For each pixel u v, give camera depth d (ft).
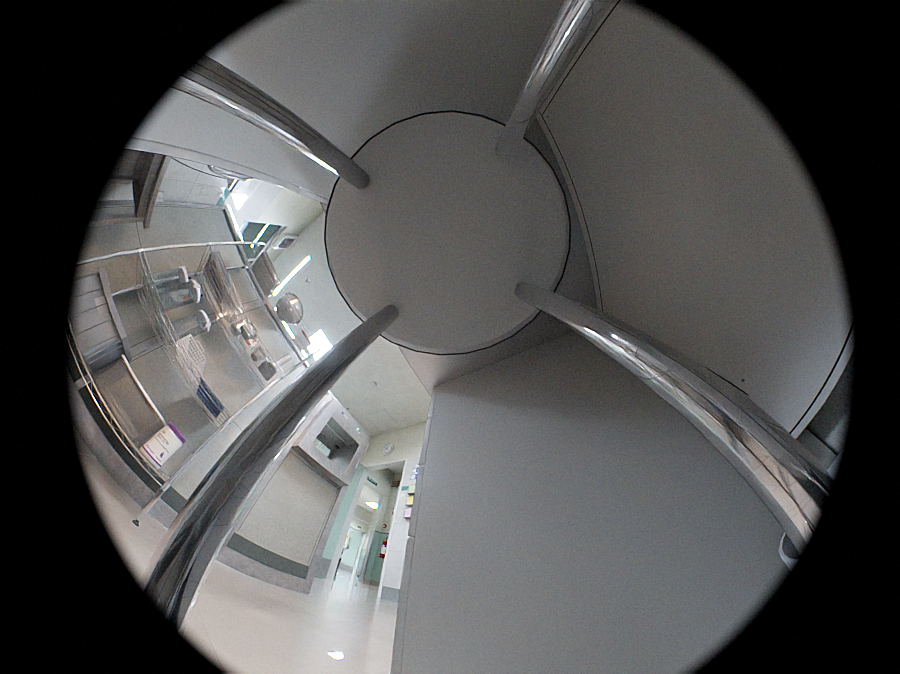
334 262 0.614
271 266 3.326
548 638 0.206
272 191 3.281
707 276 0.484
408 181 0.496
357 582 6.160
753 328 0.291
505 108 0.767
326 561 4.604
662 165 0.402
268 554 1.530
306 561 2.081
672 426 0.619
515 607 0.351
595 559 0.393
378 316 0.581
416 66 0.316
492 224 0.577
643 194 0.626
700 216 0.377
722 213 0.261
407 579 0.558
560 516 0.616
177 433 0.851
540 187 0.505
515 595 0.395
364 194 0.505
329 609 1.243
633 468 0.605
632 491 0.529
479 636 0.276
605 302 1.572
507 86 0.541
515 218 0.565
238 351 2.796
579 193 1.139
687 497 0.350
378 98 0.448
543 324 1.850
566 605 0.293
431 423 1.619
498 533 0.664
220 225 2.269
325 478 3.858
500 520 0.718
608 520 0.494
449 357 2.011
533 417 1.201
